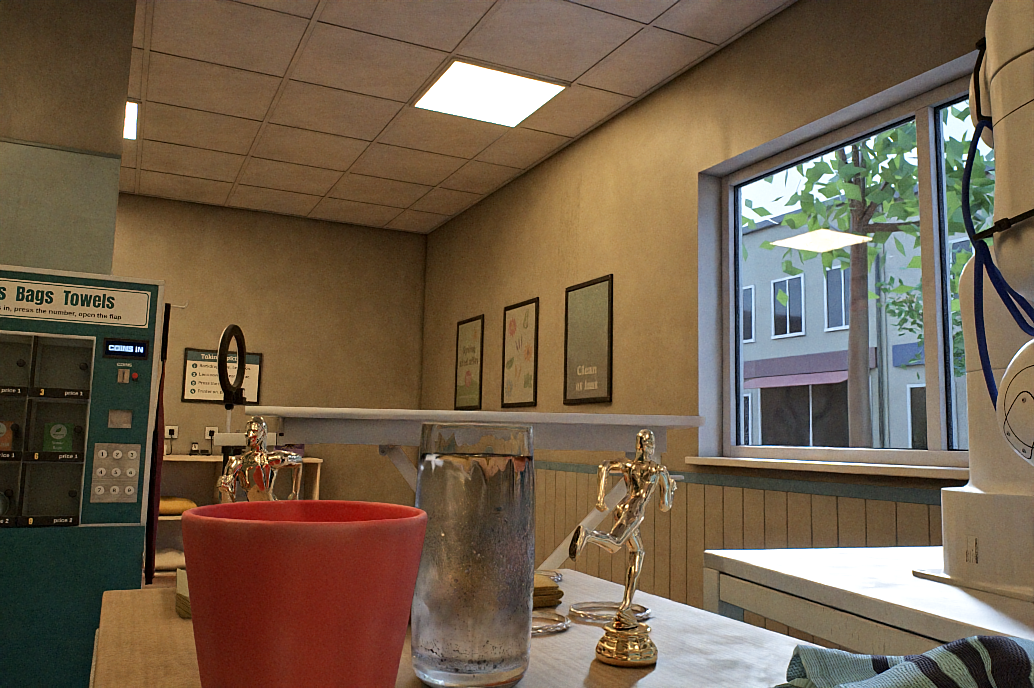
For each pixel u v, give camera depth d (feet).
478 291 18.435
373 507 1.356
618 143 13.483
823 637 2.085
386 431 6.517
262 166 16.772
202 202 19.469
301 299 20.350
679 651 1.679
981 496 2.054
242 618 1.053
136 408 8.511
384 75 12.394
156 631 1.723
